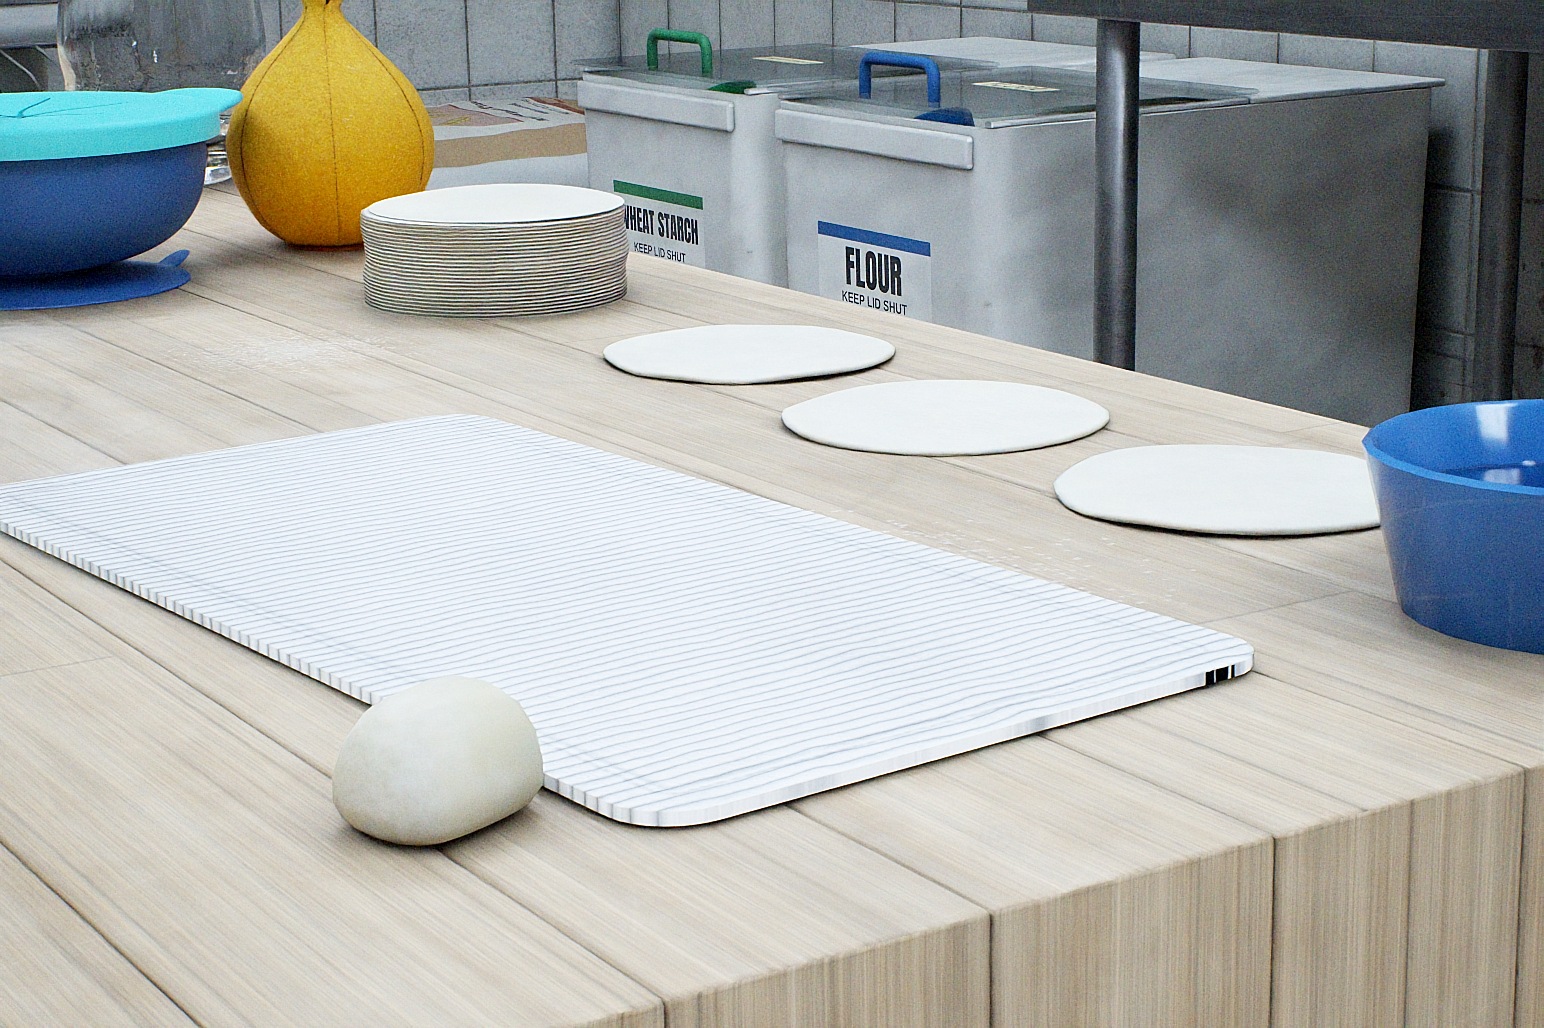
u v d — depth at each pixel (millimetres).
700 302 911
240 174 1017
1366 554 592
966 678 502
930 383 763
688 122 3089
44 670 527
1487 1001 467
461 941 397
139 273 968
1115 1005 421
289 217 1014
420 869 424
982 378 781
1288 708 492
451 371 805
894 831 436
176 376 804
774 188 3045
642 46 4414
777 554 588
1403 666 515
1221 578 576
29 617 563
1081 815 442
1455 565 524
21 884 421
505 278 884
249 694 511
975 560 580
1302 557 590
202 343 854
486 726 436
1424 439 572
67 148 897
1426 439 572
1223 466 664
